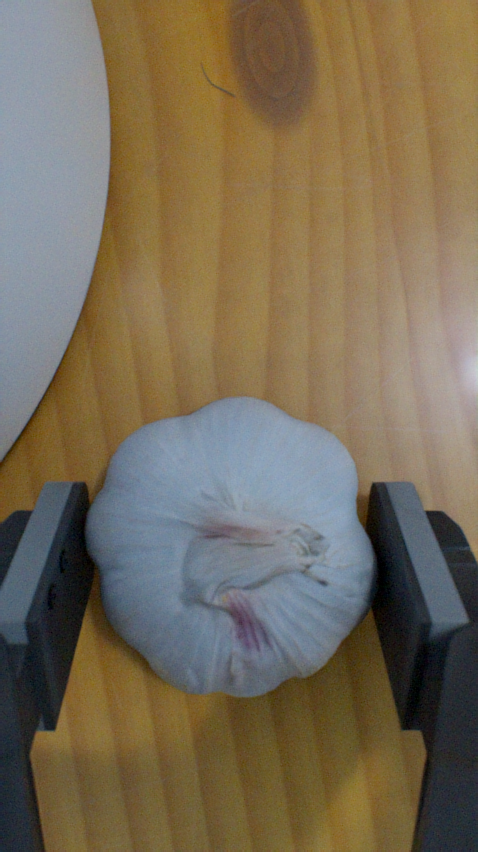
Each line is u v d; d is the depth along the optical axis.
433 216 0.147
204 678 0.110
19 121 0.097
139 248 0.152
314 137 0.151
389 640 0.114
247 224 0.150
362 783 0.140
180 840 0.142
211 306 0.149
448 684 0.085
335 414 0.146
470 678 0.085
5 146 0.094
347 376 0.146
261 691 0.118
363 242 0.148
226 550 0.098
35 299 0.119
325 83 0.151
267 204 0.150
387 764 0.140
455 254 0.146
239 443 0.109
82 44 0.124
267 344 0.148
